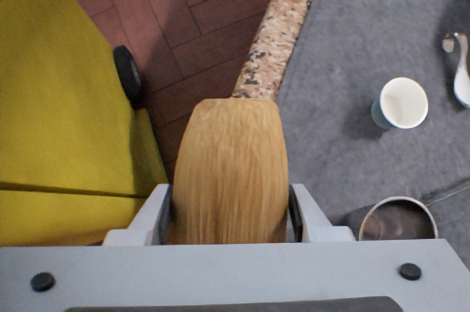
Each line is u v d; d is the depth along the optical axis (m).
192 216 0.143
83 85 0.728
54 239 0.419
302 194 0.162
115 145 0.803
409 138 0.527
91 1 1.241
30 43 0.461
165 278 0.094
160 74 1.311
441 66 0.533
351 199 0.513
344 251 0.112
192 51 1.330
